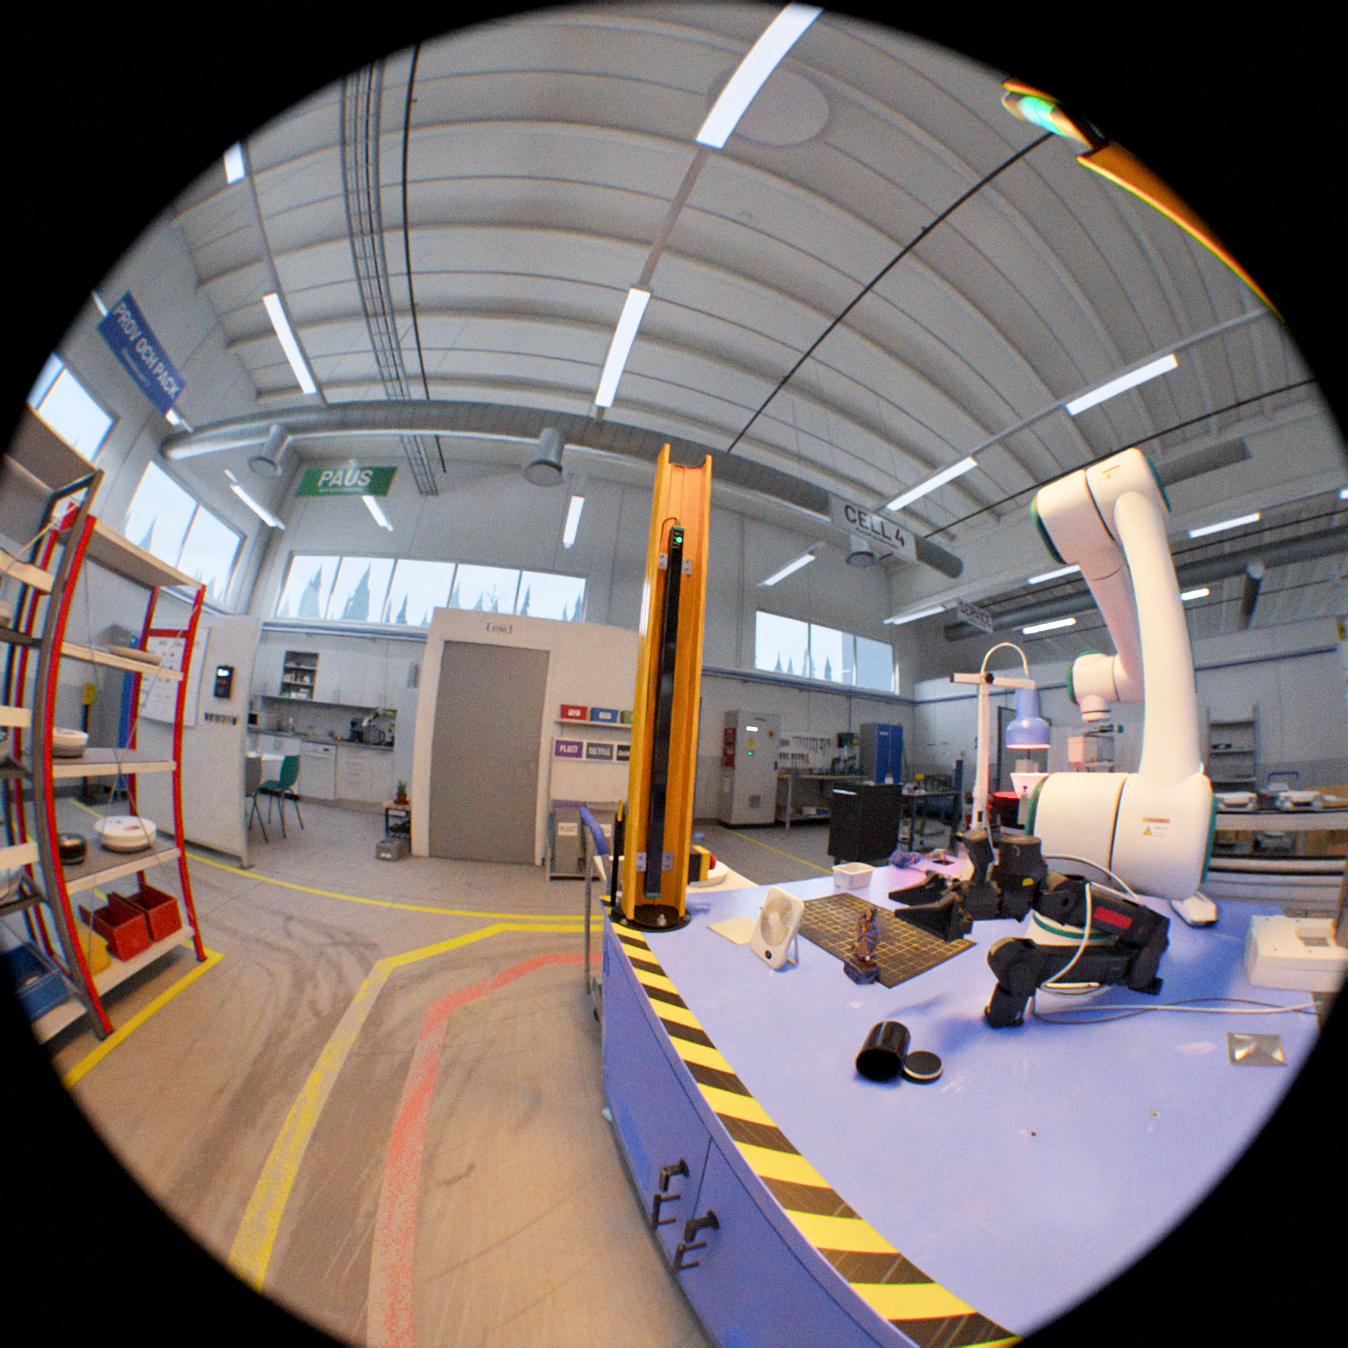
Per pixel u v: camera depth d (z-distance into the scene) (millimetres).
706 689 6694
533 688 3693
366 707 4778
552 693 3750
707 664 6689
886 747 7429
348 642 4810
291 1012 807
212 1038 423
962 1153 161
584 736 3825
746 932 784
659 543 890
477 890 2686
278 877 1833
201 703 1674
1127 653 608
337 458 4672
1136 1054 150
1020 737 949
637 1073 578
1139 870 303
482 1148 600
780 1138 245
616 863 855
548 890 2948
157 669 679
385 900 2112
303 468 4416
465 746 3439
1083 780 456
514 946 1954
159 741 1447
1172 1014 162
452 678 3436
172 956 593
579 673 3850
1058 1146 106
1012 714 4626
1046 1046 264
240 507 3235
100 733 1220
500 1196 444
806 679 7354
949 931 377
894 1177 162
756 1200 194
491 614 3593
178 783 811
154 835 652
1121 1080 131
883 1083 304
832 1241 106
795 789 7154
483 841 3422
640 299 1691
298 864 2165
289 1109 397
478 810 3434
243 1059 449
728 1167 252
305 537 4512
